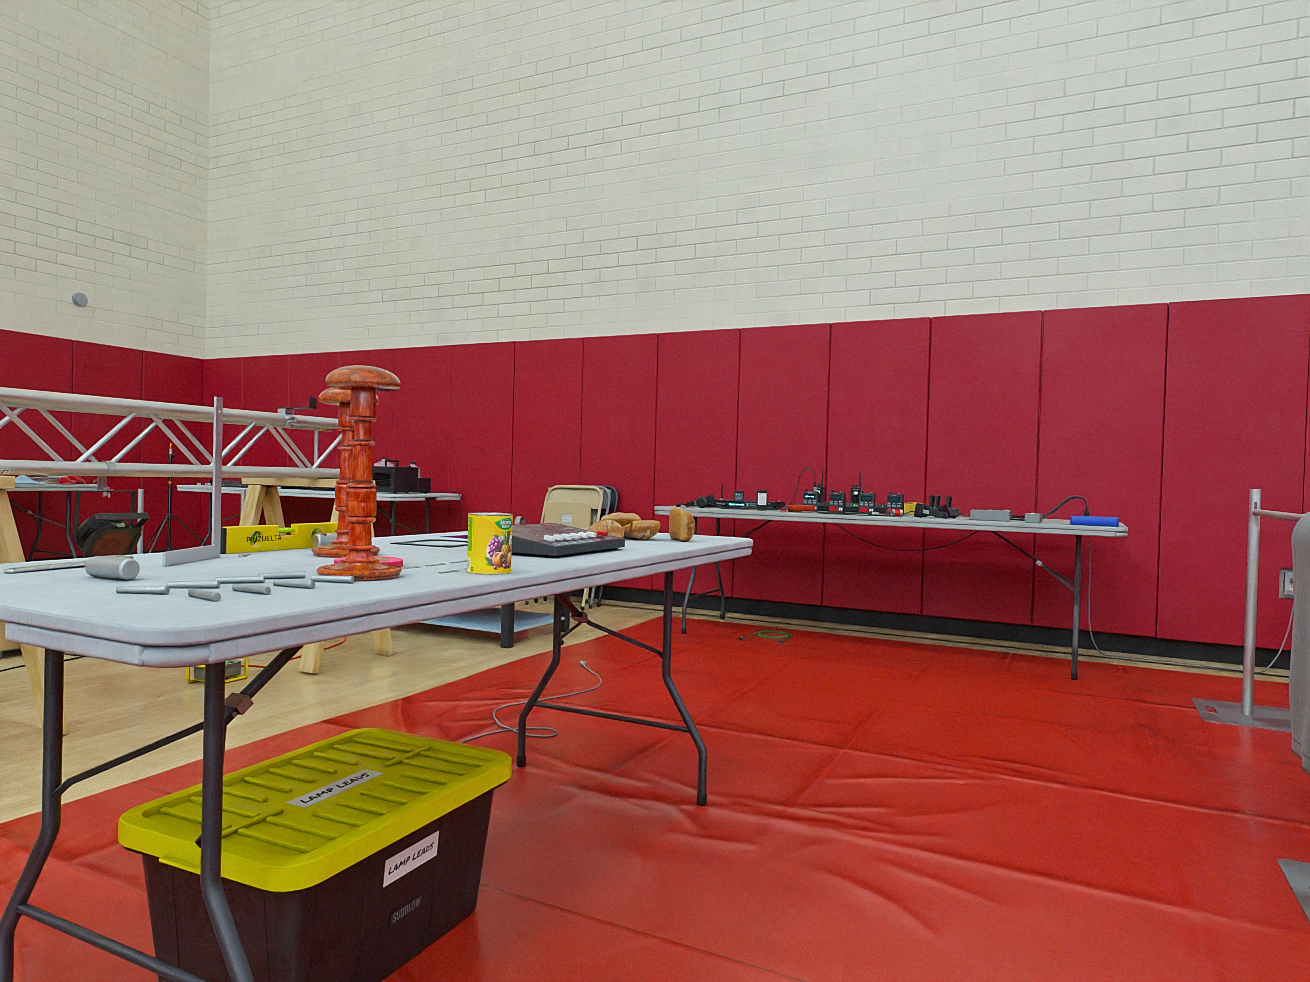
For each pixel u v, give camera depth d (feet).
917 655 14.902
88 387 23.933
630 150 20.320
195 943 4.606
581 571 5.318
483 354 22.057
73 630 3.158
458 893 5.580
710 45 19.386
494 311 22.137
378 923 4.872
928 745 9.783
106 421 24.398
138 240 25.259
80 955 5.199
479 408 22.121
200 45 26.826
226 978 4.526
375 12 23.946
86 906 5.771
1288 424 14.454
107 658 3.078
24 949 5.252
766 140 18.792
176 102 26.180
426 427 22.923
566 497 20.020
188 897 4.593
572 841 6.964
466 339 22.551
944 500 16.942
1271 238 14.715
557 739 9.629
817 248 18.284
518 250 21.789
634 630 16.575
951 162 17.053
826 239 18.195
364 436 4.458
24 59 22.469
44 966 5.080
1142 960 5.452
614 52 20.508
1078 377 15.869
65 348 23.368
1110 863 6.843
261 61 26.034
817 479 18.098
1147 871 6.721
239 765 8.539
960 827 7.469
